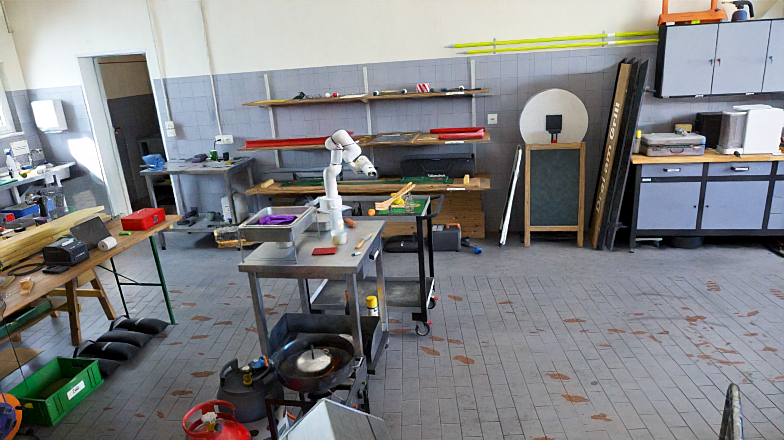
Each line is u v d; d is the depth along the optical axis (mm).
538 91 4744
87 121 5749
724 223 4248
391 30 4825
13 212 5058
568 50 4584
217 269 4788
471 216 5081
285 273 2569
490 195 5145
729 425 1560
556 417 2575
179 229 5288
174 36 5245
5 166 5524
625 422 2503
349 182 4947
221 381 2306
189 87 5385
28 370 3321
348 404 2144
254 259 2554
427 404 2744
